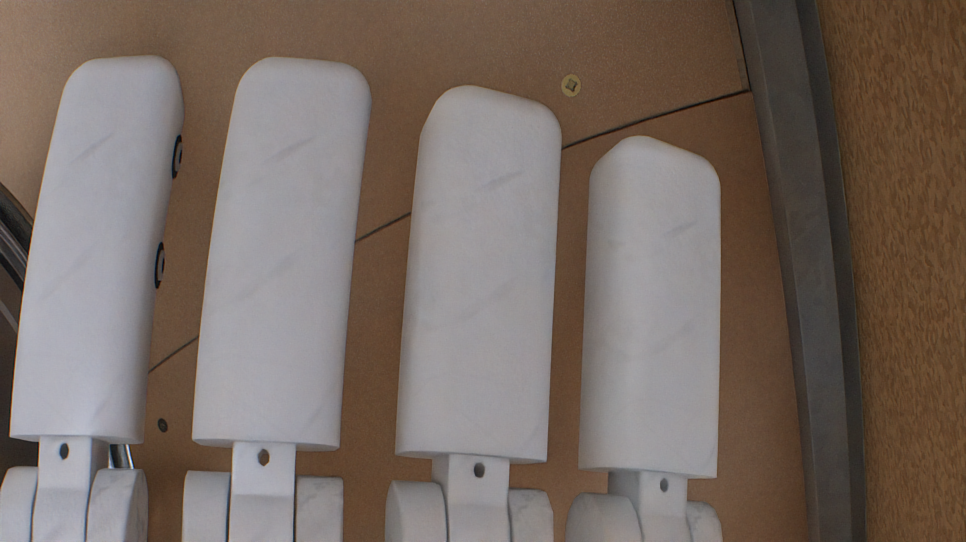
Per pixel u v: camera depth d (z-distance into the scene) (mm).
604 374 68
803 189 277
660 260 66
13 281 118
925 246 186
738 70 250
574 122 259
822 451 348
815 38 225
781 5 233
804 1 221
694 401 69
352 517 358
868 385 289
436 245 57
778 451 345
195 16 214
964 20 117
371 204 272
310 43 231
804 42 239
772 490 358
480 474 63
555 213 62
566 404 329
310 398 52
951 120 143
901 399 246
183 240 269
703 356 69
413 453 62
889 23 159
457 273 57
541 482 351
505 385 60
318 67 50
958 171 149
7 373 117
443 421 58
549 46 242
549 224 62
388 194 271
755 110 258
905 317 221
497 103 58
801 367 301
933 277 186
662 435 67
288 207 50
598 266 70
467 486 61
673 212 67
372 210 274
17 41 190
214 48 224
